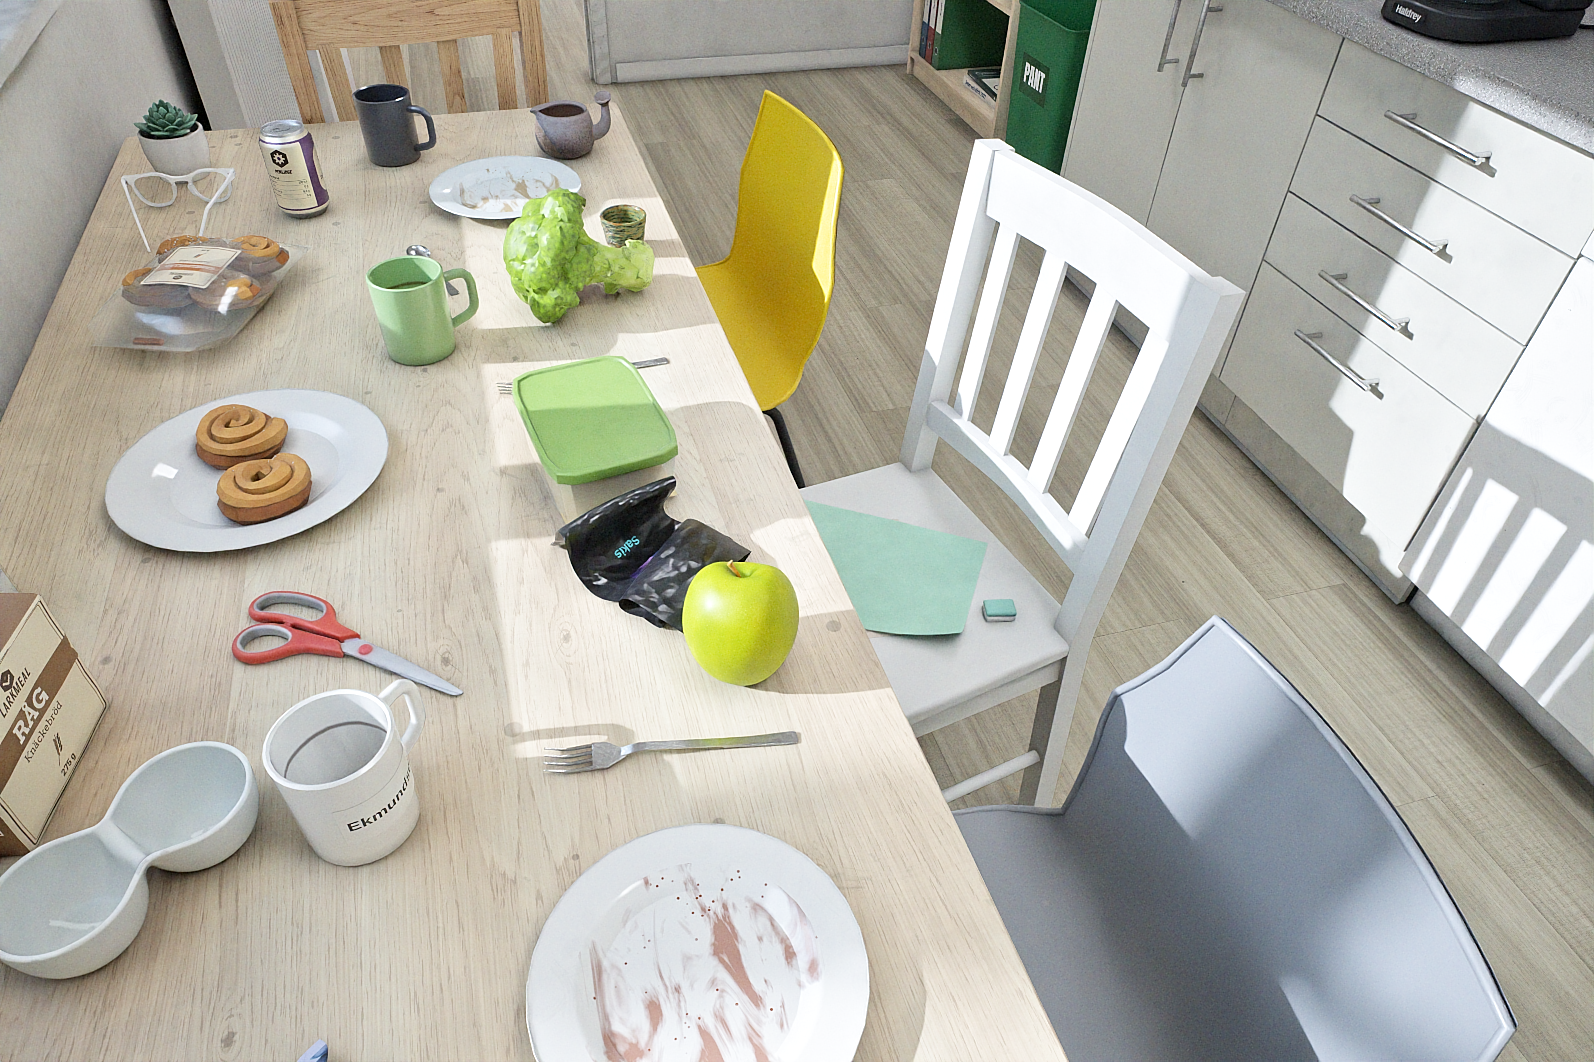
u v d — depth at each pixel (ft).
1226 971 2.775
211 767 2.369
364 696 2.260
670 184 10.761
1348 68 5.895
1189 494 7.236
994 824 3.436
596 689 2.692
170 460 3.272
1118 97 8.005
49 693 2.359
